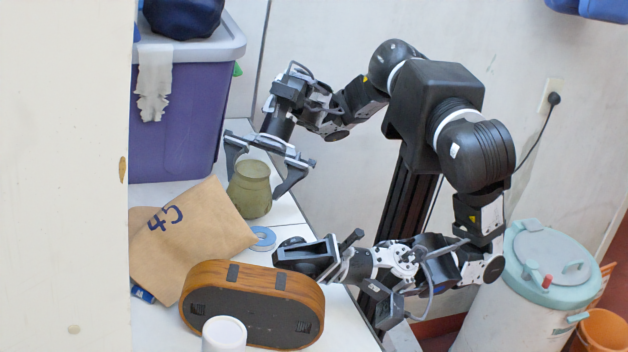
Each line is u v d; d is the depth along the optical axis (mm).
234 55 1032
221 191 985
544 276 1650
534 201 2011
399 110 1075
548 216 2095
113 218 385
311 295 822
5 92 310
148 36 1020
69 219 372
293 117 1125
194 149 1133
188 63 1018
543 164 1921
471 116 972
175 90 1041
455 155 910
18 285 384
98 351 446
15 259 372
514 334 1722
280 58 1369
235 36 1065
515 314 1698
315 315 820
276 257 846
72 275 397
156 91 1019
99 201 374
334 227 1724
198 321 837
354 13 1371
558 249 1759
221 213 974
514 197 1953
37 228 366
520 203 1986
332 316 941
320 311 820
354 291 1913
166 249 951
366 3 1367
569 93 1784
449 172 949
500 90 1668
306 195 1621
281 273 833
